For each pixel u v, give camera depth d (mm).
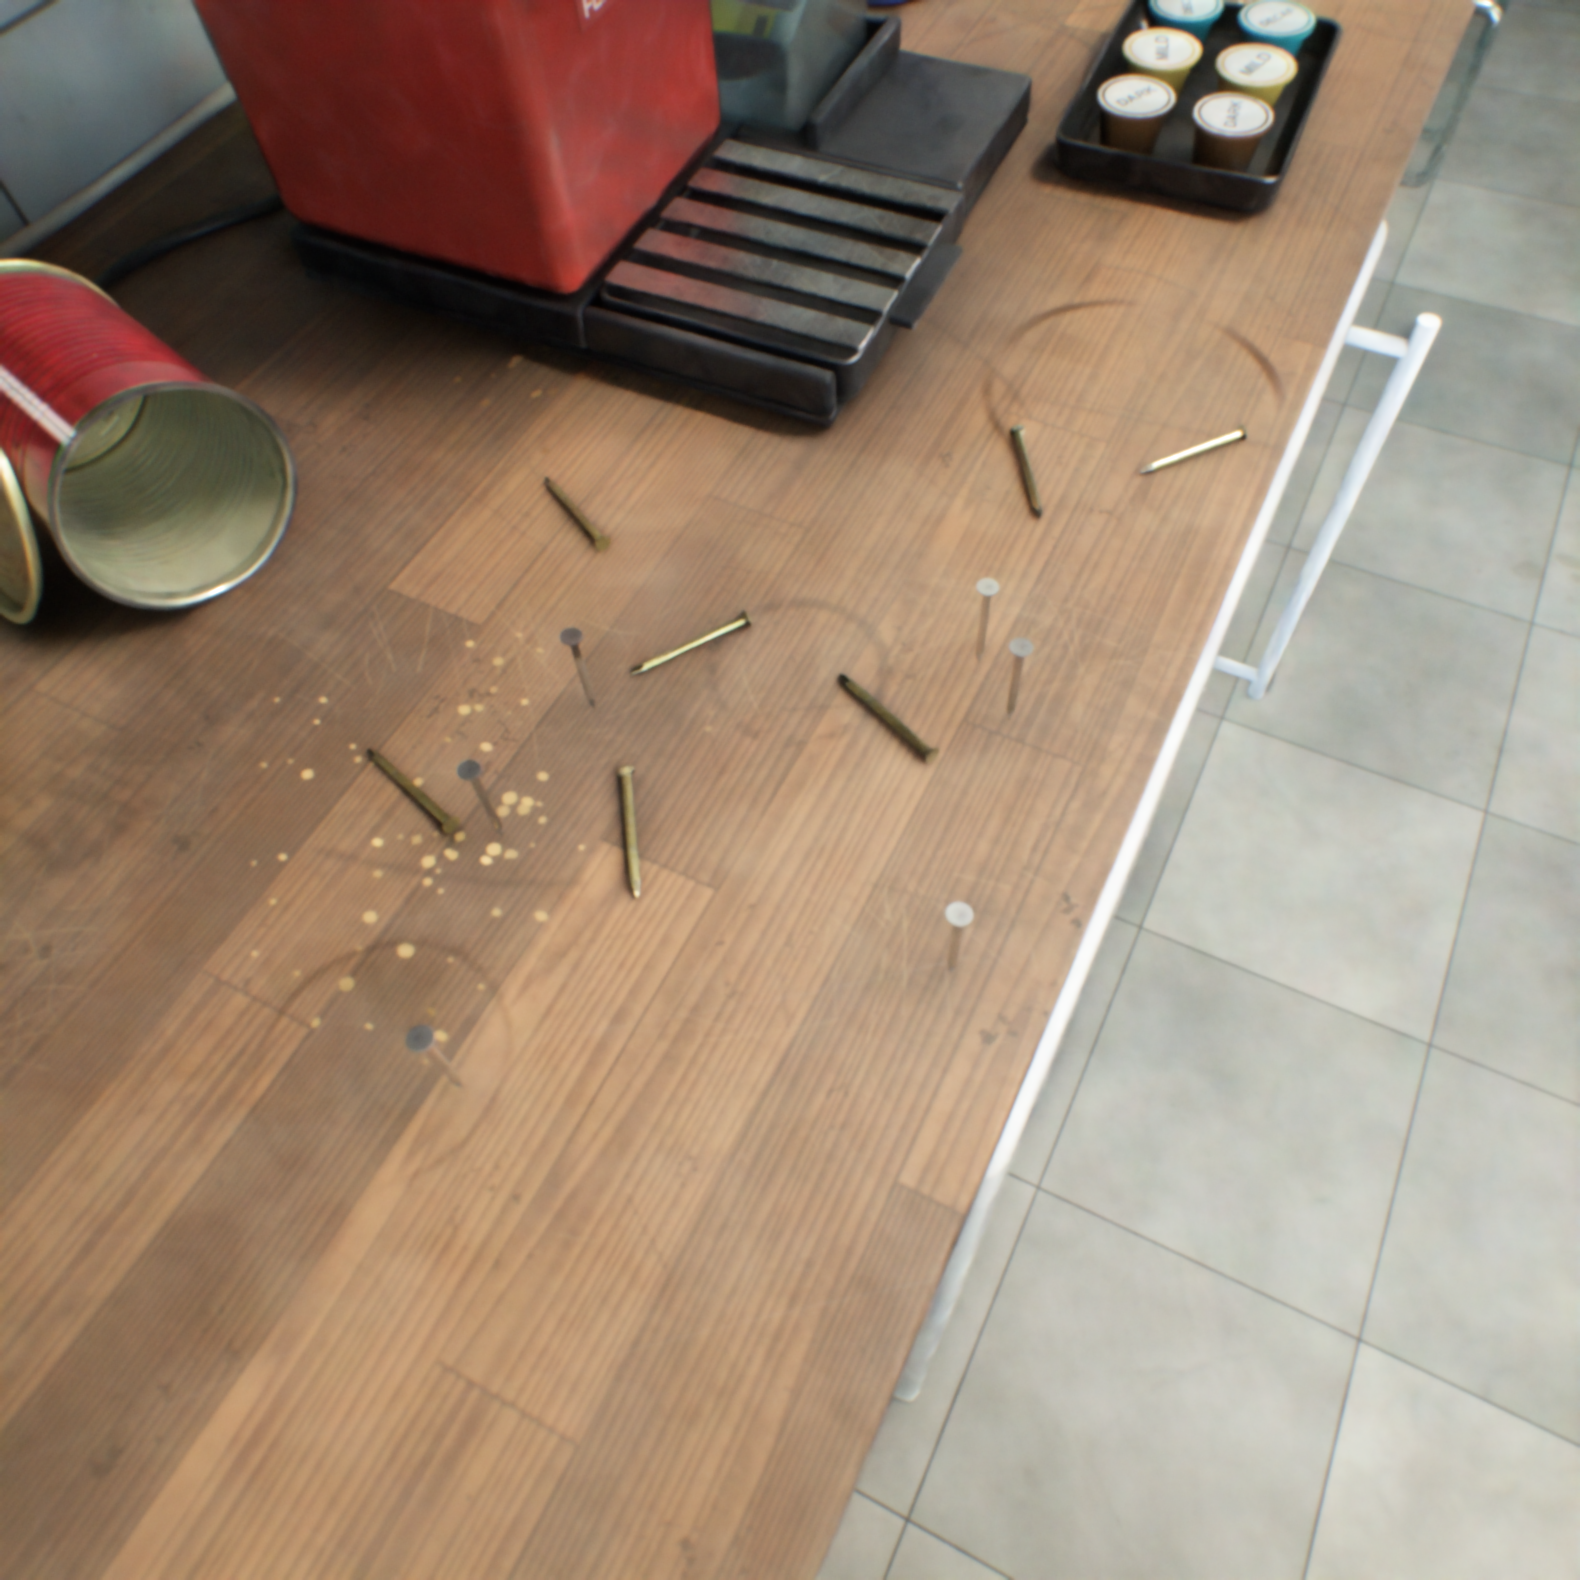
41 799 422
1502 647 1568
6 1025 377
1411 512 1700
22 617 452
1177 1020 1311
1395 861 1406
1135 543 471
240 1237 341
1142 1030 1306
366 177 500
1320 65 635
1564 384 1830
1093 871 395
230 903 398
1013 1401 1118
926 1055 363
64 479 501
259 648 456
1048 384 522
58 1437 316
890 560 470
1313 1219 1196
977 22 688
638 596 464
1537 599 1609
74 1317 331
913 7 699
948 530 478
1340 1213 1199
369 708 439
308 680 447
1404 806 1445
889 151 568
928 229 528
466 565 476
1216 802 1456
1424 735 1499
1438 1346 1133
